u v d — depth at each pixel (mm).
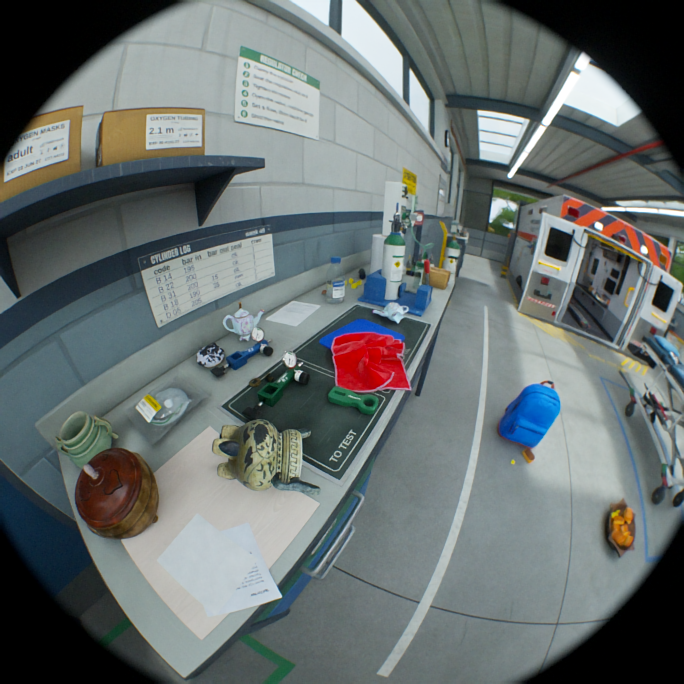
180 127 244
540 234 2509
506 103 1712
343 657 410
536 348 2345
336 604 637
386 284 892
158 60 165
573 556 564
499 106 1803
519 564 660
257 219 691
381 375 532
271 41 328
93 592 299
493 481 1111
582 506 796
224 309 673
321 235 1020
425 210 2518
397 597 654
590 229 2073
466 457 1277
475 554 774
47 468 248
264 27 268
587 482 918
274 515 289
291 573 224
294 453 299
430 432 1460
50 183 107
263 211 698
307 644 461
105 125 138
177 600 149
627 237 1675
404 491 1126
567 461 1104
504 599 527
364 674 329
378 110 993
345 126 840
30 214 115
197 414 441
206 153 441
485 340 2458
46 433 247
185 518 260
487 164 5257
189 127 256
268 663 353
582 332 2818
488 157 4910
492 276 5045
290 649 431
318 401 492
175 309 548
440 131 2332
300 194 807
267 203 696
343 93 717
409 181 1758
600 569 397
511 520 883
